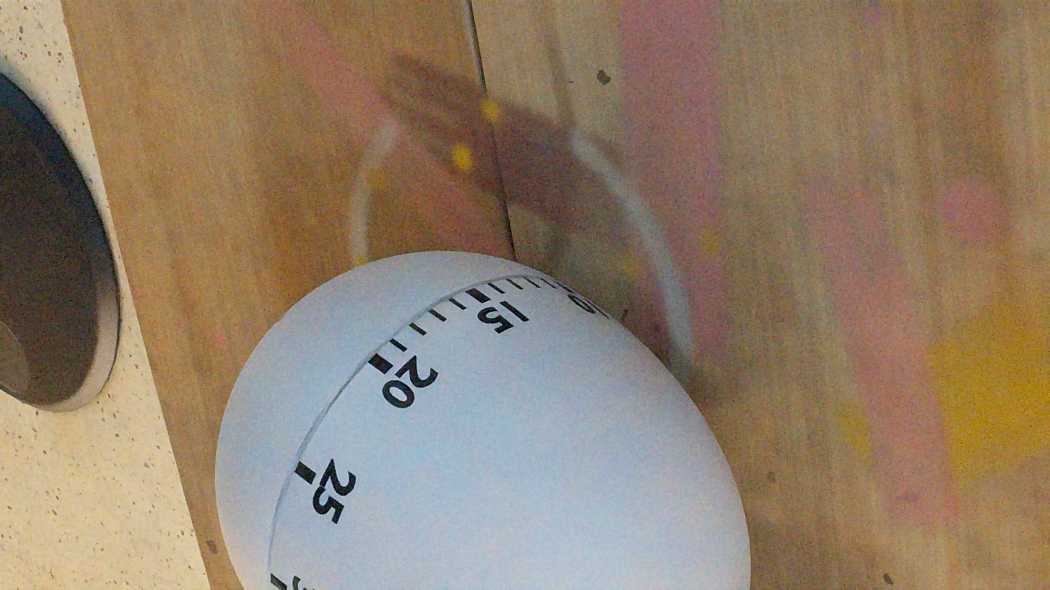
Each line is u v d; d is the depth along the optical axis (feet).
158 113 0.894
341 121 0.808
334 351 0.644
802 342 0.688
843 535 0.713
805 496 0.718
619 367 0.643
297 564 0.633
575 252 0.747
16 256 5.666
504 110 0.739
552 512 0.599
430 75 0.759
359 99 0.794
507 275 0.675
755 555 0.749
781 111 0.652
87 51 0.913
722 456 0.660
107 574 6.322
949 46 0.596
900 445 0.677
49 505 6.403
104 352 5.641
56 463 6.239
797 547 0.732
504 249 0.774
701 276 0.707
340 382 0.634
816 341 0.684
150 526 5.980
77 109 5.295
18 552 6.732
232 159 0.869
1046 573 0.655
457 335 0.636
